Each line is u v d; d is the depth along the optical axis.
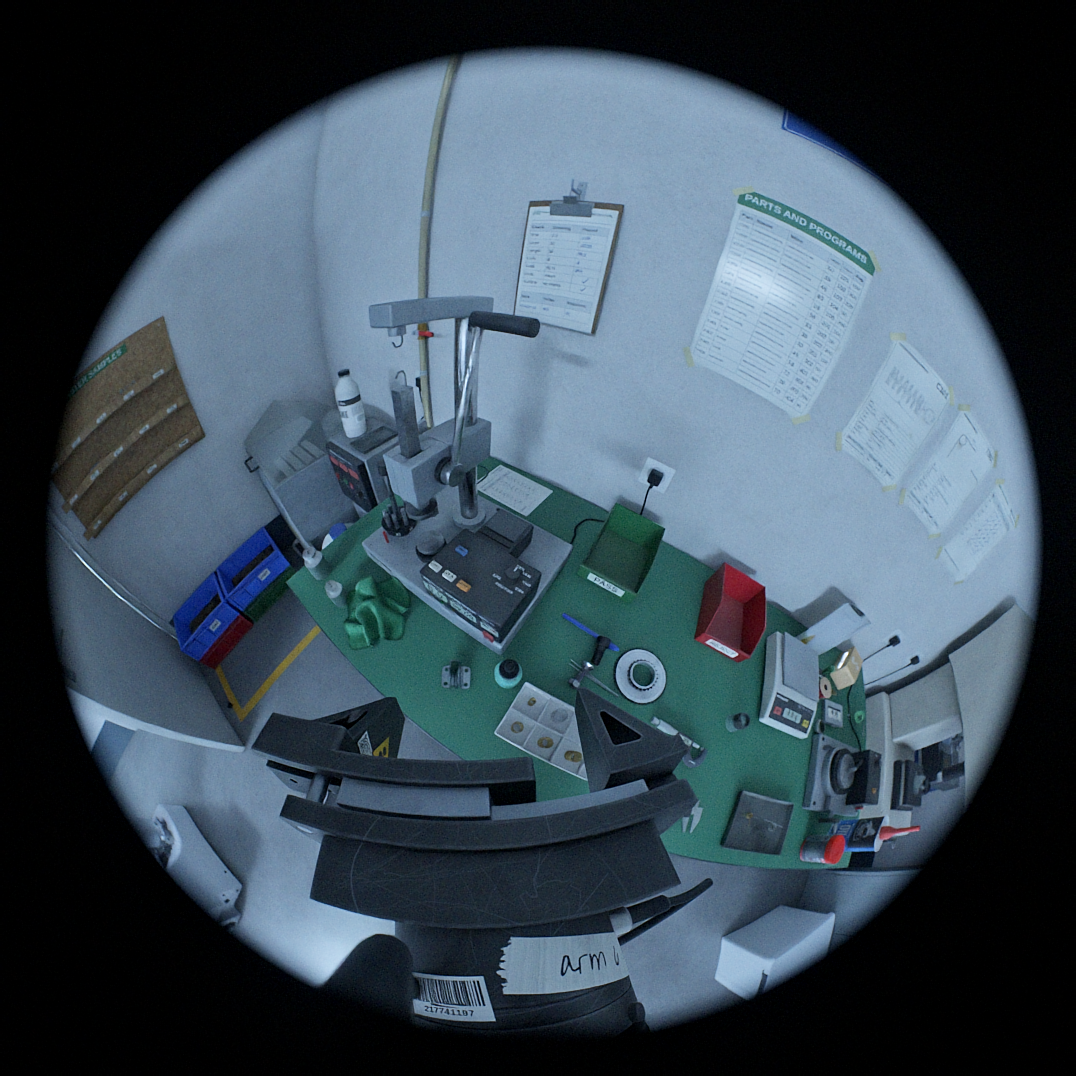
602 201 0.296
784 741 0.429
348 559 0.595
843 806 0.253
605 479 0.792
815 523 0.507
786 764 0.389
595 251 0.375
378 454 0.794
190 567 0.748
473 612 0.436
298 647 1.065
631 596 0.622
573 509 0.827
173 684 0.446
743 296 0.321
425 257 0.511
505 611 0.435
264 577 1.058
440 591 0.459
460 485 0.566
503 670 0.446
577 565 0.695
